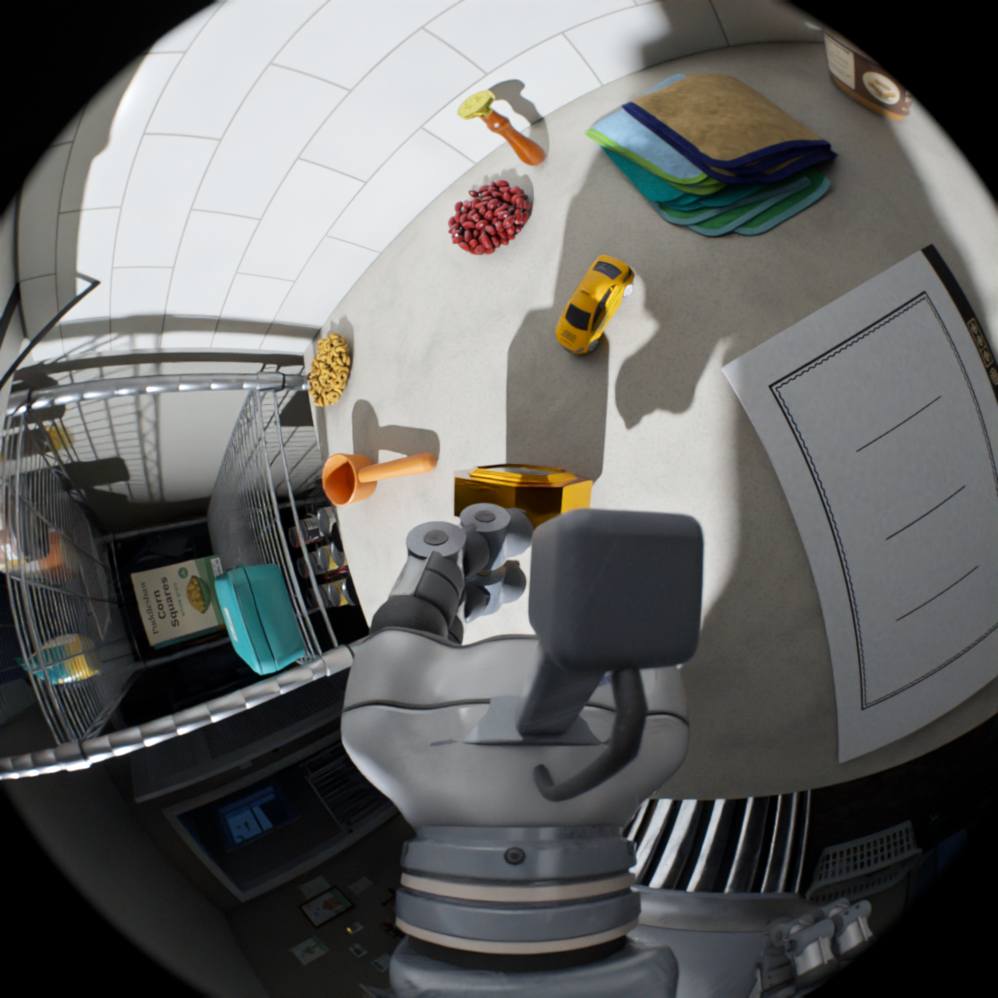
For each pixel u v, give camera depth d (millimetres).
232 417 537
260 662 364
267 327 358
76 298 105
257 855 1632
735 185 124
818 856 571
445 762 64
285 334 390
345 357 358
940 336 68
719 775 189
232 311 297
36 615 668
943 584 85
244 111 85
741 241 141
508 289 241
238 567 400
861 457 122
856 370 115
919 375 86
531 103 166
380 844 2054
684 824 268
